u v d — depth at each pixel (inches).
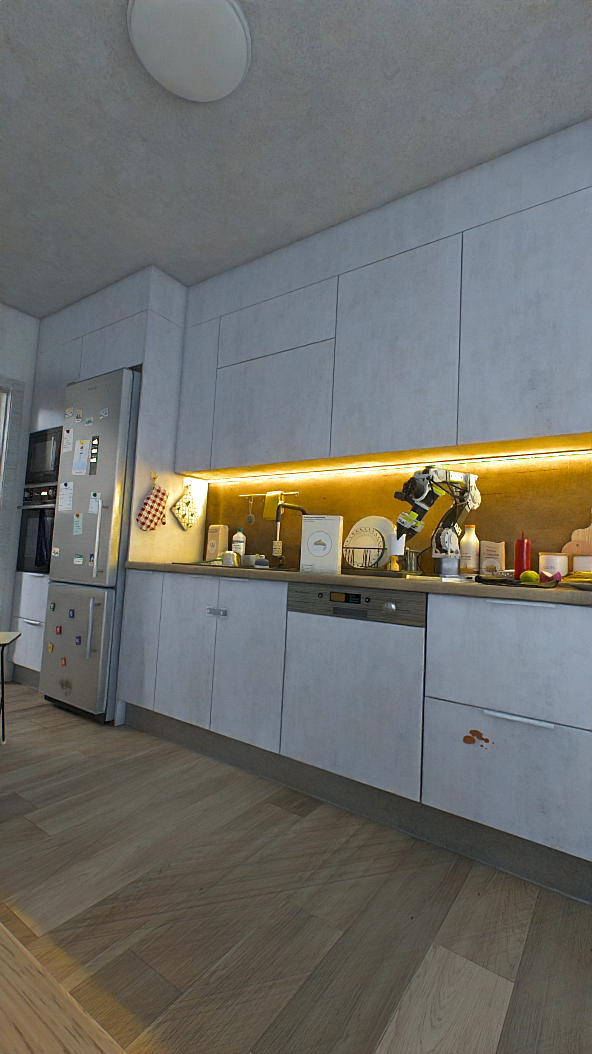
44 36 62.21
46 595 122.33
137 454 106.05
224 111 71.28
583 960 45.80
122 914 48.53
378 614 69.15
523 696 57.48
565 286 68.92
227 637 85.58
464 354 76.51
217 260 106.91
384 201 87.11
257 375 101.94
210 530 114.95
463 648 62.00
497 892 54.94
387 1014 39.18
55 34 61.90
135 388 106.78
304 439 93.21
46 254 108.04
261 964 43.41
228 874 55.57
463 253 78.18
